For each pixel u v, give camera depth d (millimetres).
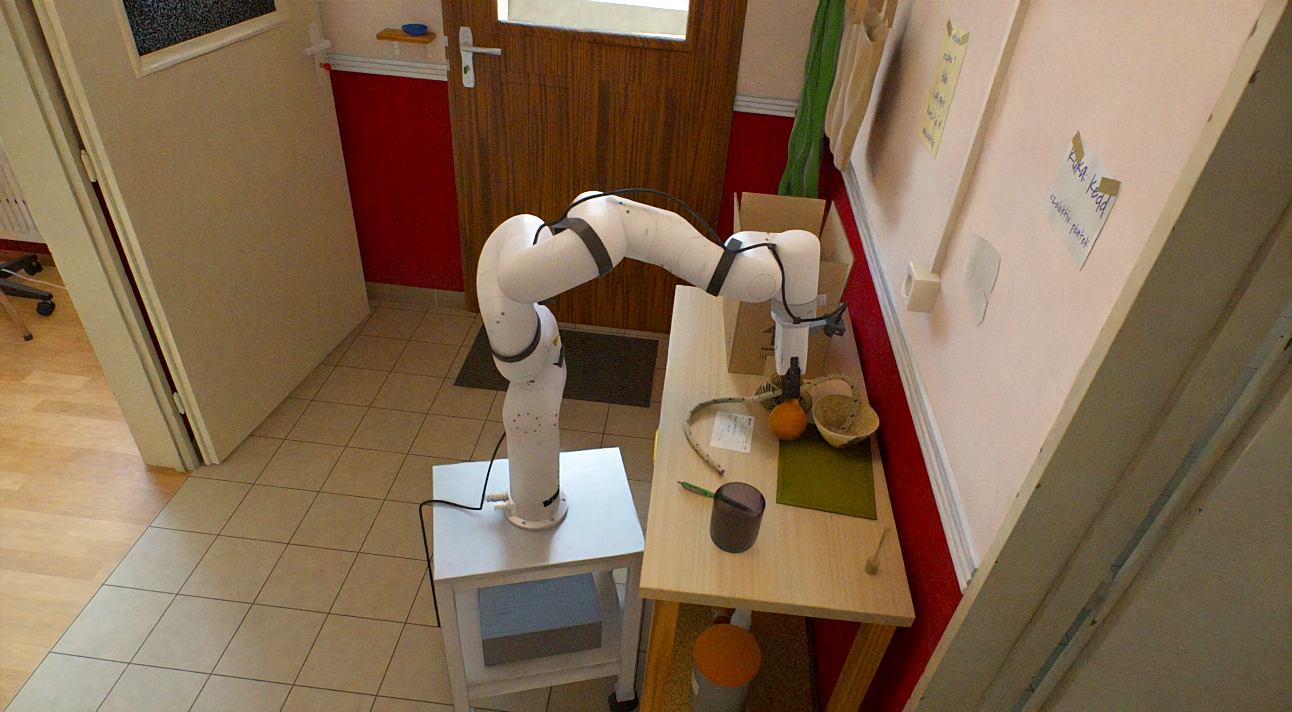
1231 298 691
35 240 2962
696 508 1286
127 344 1995
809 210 1665
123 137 1751
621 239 1076
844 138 1659
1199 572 863
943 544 1122
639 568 1464
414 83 2567
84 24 1598
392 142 2699
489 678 1604
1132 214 733
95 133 1688
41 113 1625
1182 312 705
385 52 2512
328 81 2463
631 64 2448
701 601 1159
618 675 1727
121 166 1761
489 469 1501
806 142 2216
